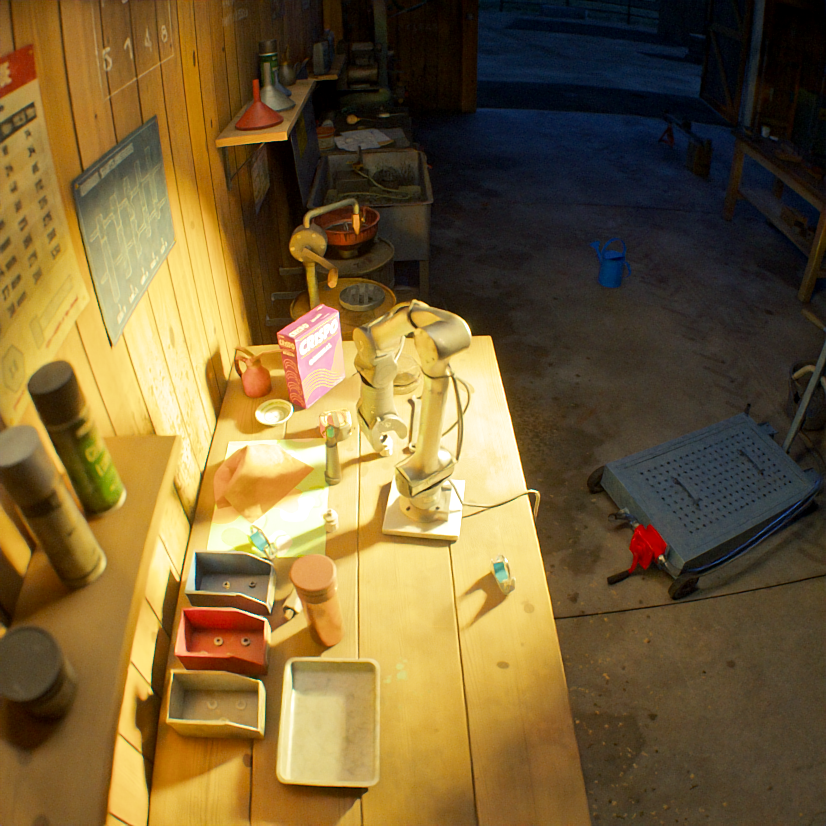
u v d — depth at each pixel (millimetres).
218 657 1036
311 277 1998
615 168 5609
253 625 1147
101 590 644
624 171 5559
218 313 1667
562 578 2270
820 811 1456
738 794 1571
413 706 1052
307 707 1040
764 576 2224
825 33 6177
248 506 1393
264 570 1249
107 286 943
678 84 9736
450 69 6802
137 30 935
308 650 1135
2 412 630
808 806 1482
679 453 2497
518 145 6017
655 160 5915
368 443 1556
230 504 1400
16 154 615
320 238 1898
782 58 6535
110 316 960
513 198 4896
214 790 904
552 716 1031
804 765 1603
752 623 2068
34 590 634
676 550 2124
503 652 1135
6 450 528
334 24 4047
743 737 1727
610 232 4466
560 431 2861
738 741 1719
